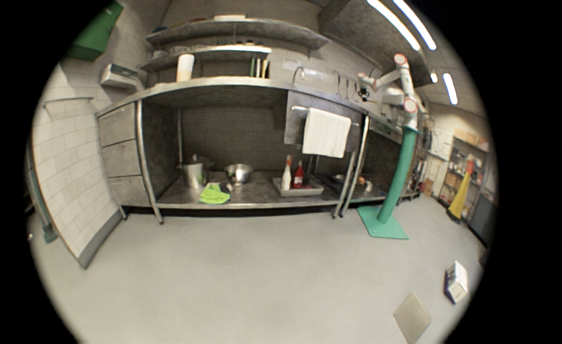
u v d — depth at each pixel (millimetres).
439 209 1093
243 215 1040
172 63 739
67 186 203
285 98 713
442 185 1184
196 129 1183
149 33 407
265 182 1172
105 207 565
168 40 590
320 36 649
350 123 677
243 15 509
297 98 593
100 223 490
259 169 1472
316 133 623
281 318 385
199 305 401
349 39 767
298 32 674
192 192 923
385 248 673
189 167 899
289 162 921
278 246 774
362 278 511
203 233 819
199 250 688
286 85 547
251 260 671
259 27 656
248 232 873
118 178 592
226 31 692
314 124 599
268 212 1098
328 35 771
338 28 691
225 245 752
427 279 284
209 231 843
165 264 547
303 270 615
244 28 668
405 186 1081
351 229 907
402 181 734
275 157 1438
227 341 277
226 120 1198
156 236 710
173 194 872
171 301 377
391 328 180
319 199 946
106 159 513
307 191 957
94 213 441
